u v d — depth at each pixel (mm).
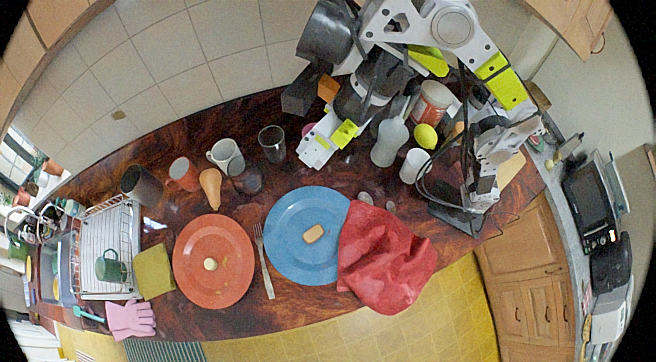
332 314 440
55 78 159
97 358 680
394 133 675
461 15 102
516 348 695
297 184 590
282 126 683
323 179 597
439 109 586
